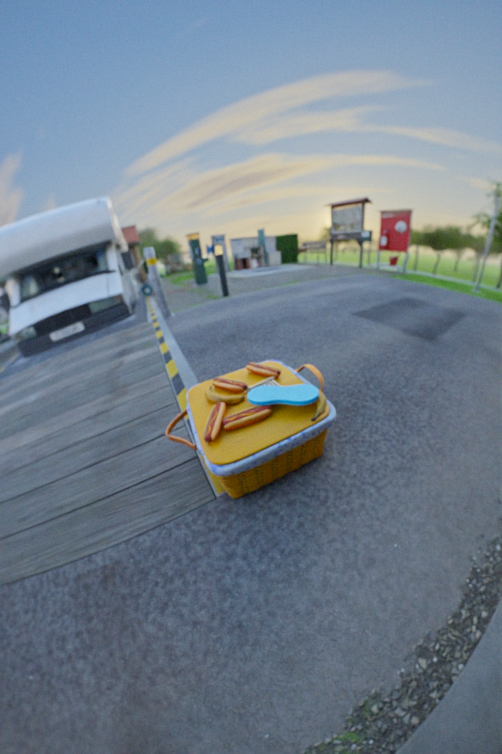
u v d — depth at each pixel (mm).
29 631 224
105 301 2664
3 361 2413
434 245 8116
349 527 490
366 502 541
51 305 2223
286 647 277
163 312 2468
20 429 939
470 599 258
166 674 225
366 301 2308
